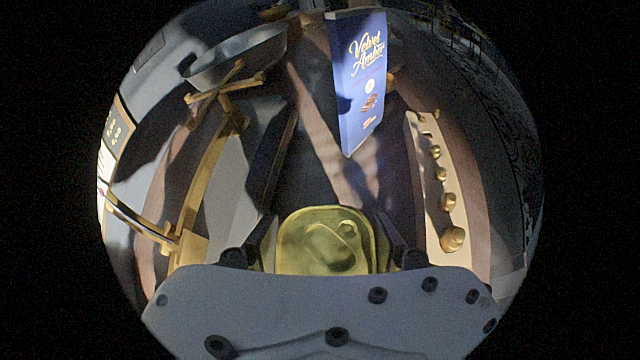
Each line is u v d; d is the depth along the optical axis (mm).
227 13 364
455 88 1612
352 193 211
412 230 181
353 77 143
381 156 228
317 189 220
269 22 407
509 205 910
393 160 223
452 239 130
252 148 189
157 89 248
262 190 182
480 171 1106
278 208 216
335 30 97
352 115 179
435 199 162
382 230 94
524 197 871
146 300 159
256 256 81
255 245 81
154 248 211
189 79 257
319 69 351
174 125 341
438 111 239
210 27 330
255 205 173
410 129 207
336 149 242
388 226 96
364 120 206
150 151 275
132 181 225
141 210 252
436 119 247
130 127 190
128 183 212
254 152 186
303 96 308
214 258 139
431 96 274
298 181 228
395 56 359
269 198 198
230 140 202
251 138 197
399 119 254
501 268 317
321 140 253
